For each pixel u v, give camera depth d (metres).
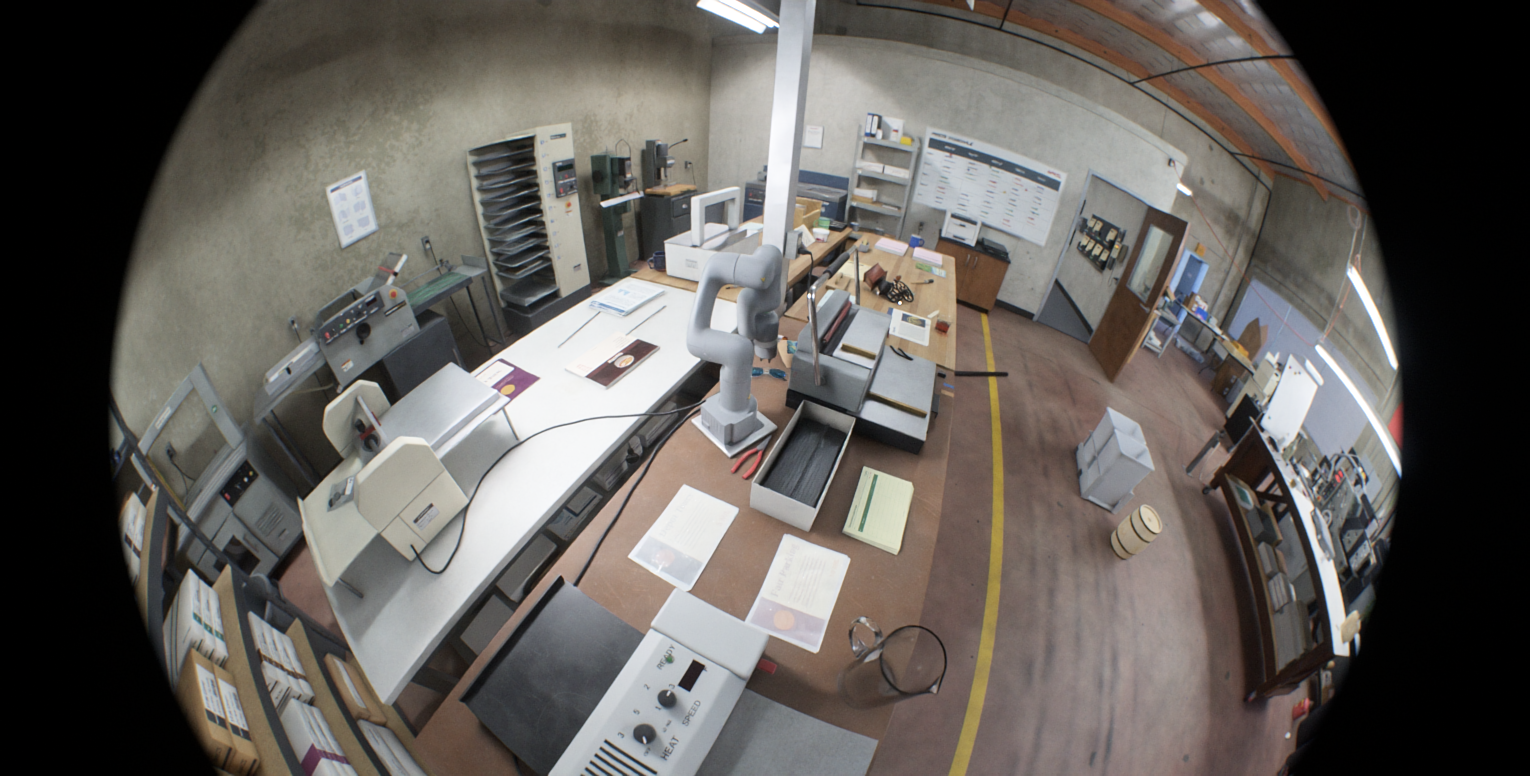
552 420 1.042
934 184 3.786
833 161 4.170
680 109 3.835
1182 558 1.543
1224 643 0.929
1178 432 2.675
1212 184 3.265
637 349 1.313
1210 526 1.703
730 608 0.694
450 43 1.263
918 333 1.577
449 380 0.923
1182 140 3.260
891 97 3.339
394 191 1.581
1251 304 3.486
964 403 2.689
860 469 0.985
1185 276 5.400
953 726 1.104
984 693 1.195
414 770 0.605
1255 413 1.982
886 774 0.983
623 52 2.660
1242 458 1.538
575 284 3.024
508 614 1.125
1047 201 3.203
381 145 1.304
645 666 0.485
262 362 1.009
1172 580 1.436
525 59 1.889
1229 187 2.917
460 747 0.386
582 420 1.044
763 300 0.997
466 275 2.055
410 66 1.125
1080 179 2.825
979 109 2.965
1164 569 1.512
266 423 0.897
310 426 1.479
